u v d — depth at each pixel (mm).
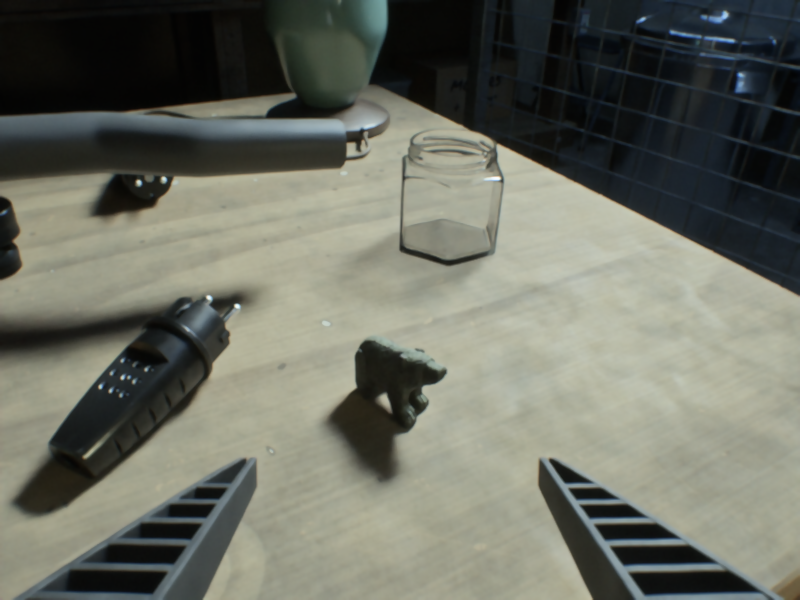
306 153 379
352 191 541
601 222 502
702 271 437
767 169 2771
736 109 1767
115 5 1630
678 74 1763
